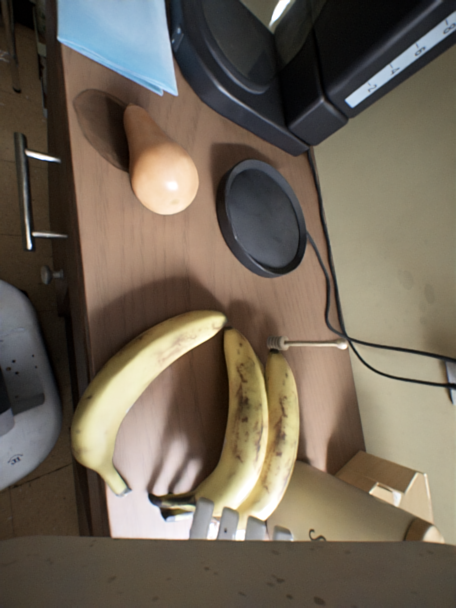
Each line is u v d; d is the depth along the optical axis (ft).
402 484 1.156
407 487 1.135
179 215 0.913
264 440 0.700
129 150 0.742
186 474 0.789
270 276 1.130
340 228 1.570
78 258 0.747
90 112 0.757
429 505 1.190
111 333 0.711
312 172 1.589
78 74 0.756
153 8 0.900
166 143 0.665
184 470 0.787
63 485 2.858
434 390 1.238
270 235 1.149
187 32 0.898
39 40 2.985
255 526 0.546
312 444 1.204
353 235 1.508
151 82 0.894
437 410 1.234
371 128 1.381
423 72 1.178
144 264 0.802
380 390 1.447
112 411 0.587
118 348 0.717
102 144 0.766
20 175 0.853
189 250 0.919
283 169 1.391
